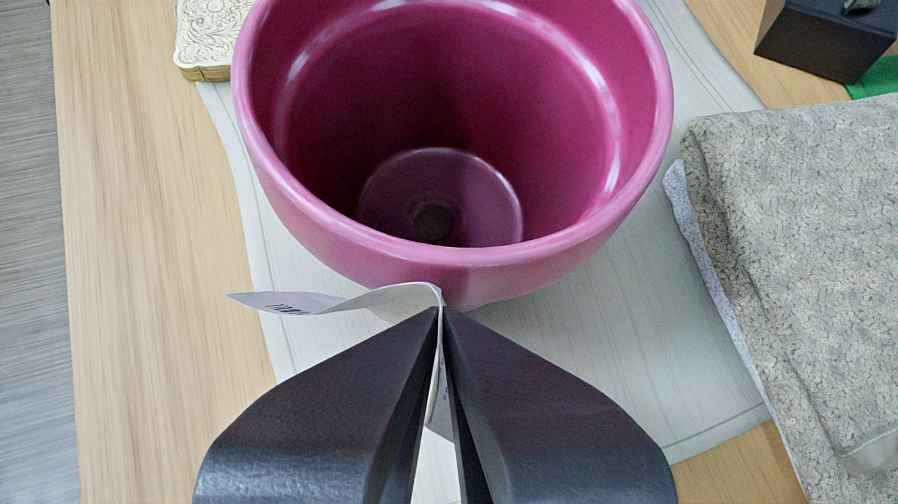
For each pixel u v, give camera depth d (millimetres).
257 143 176
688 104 355
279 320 284
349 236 167
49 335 1156
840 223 293
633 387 286
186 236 301
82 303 284
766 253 279
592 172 234
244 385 274
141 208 305
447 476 264
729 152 288
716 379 290
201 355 278
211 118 329
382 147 301
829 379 256
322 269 298
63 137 318
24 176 1283
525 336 292
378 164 306
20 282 1192
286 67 226
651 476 70
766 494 272
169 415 267
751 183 290
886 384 262
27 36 1426
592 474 69
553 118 265
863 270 284
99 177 310
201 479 68
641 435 76
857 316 274
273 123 216
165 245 298
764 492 273
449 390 132
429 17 252
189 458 261
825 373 257
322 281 296
